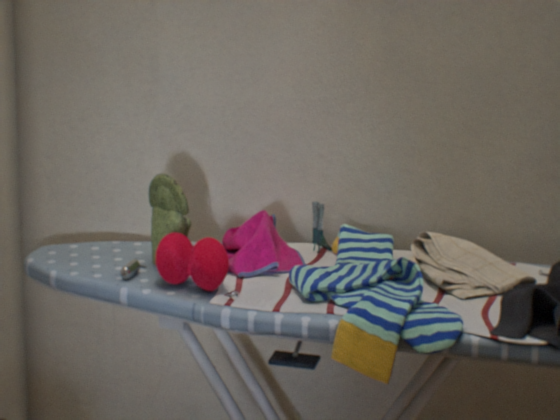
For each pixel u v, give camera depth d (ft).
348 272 5.351
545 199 5.780
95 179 6.463
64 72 6.405
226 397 5.533
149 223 6.415
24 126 6.531
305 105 6.047
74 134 6.452
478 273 5.387
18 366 6.693
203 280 5.230
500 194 5.839
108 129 6.388
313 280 5.165
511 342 4.748
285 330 5.008
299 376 6.318
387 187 5.998
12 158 6.508
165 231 5.593
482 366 6.018
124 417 6.669
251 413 6.437
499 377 6.002
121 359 6.610
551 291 5.029
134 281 5.453
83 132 6.434
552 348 4.699
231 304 5.136
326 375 6.272
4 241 6.460
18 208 6.605
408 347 4.869
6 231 6.477
